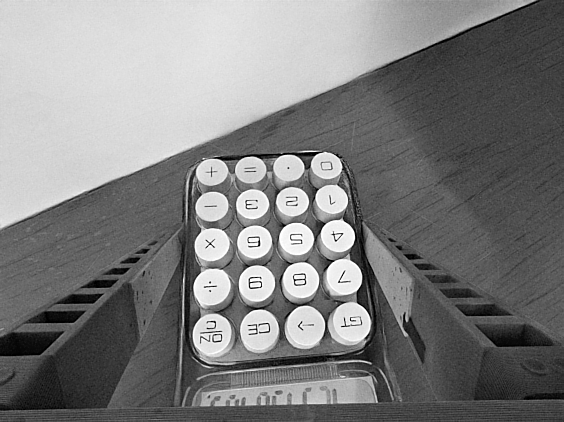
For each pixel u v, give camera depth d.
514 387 0.065
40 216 0.190
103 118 0.166
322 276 0.169
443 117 0.228
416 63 0.249
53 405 0.072
